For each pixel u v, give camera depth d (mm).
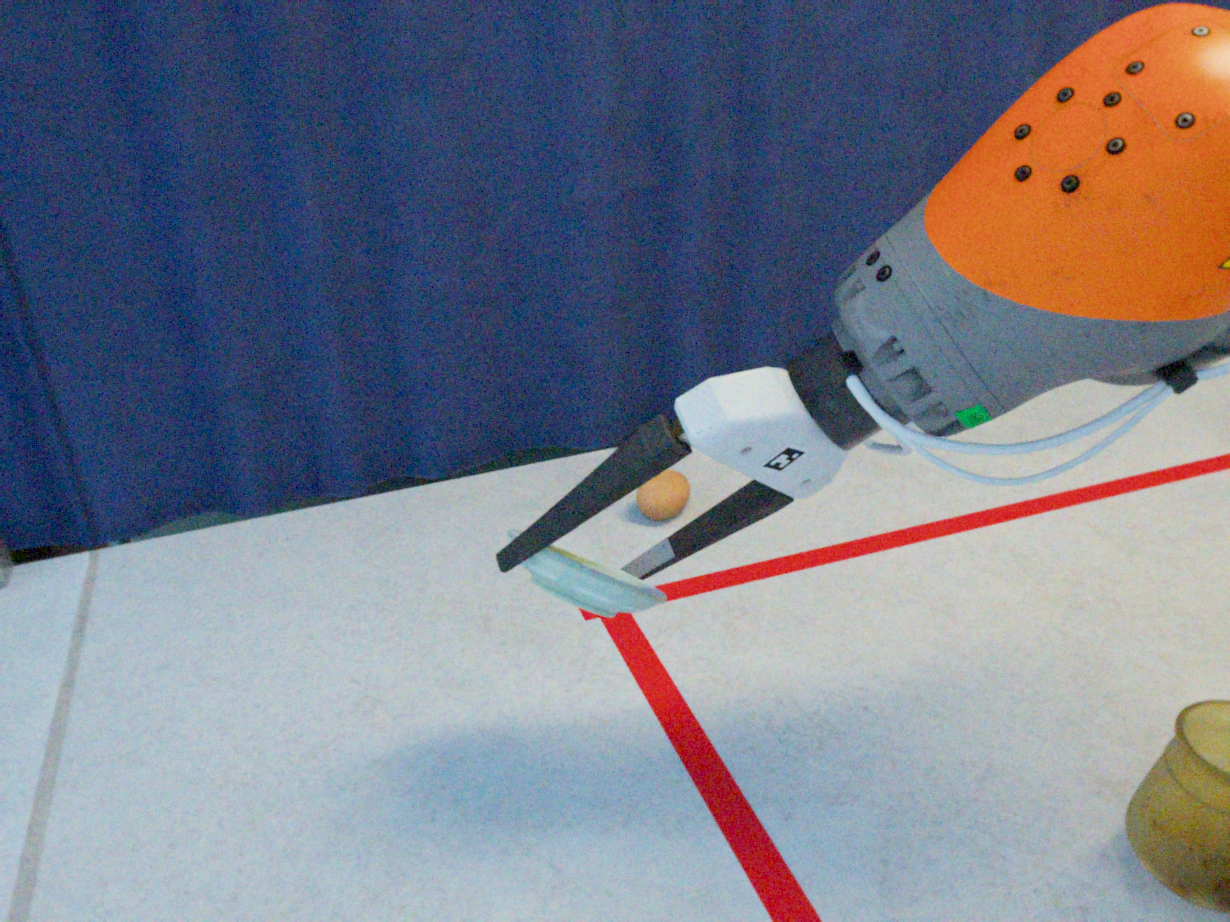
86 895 574
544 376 1024
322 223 874
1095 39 431
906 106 1013
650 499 892
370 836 604
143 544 919
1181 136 391
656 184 982
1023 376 452
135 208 838
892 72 989
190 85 798
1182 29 407
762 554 859
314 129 844
